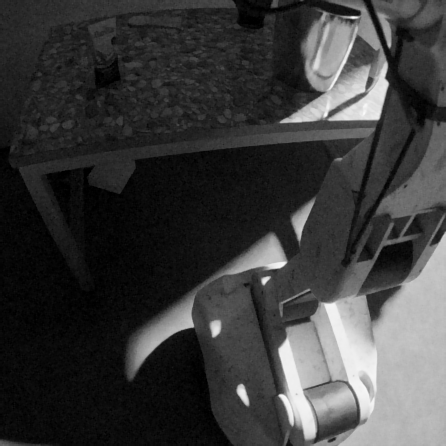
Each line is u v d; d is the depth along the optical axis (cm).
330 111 86.1
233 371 84.6
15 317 121.7
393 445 100.9
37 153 69.6
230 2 144.4
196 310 97.3
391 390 116.2
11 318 121.1
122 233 149.8
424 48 26.7
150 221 154.7
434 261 154.2
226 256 147.7
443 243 161.4
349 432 84.5
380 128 31.2
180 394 113.2
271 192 170.3
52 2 118.7
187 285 138.5
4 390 102.7
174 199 162.9
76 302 129.3
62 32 105.5
